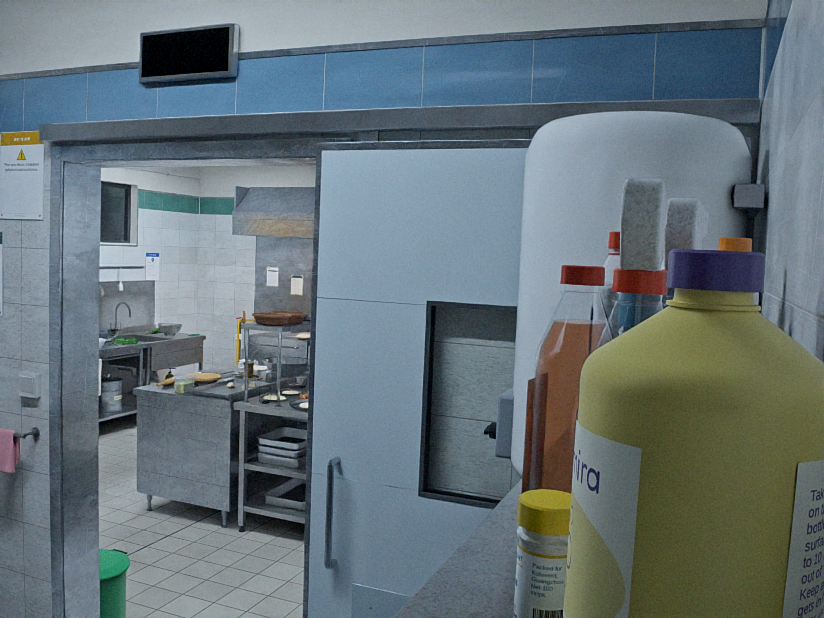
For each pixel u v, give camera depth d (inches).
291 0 84.35
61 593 102.46
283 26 84.91
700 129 49.72
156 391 194.58
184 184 342.28
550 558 15.28
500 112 73.23
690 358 10.26
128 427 288.94
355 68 81.53
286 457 184.51
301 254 333.65
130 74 93.25
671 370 10.20
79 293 102.29
